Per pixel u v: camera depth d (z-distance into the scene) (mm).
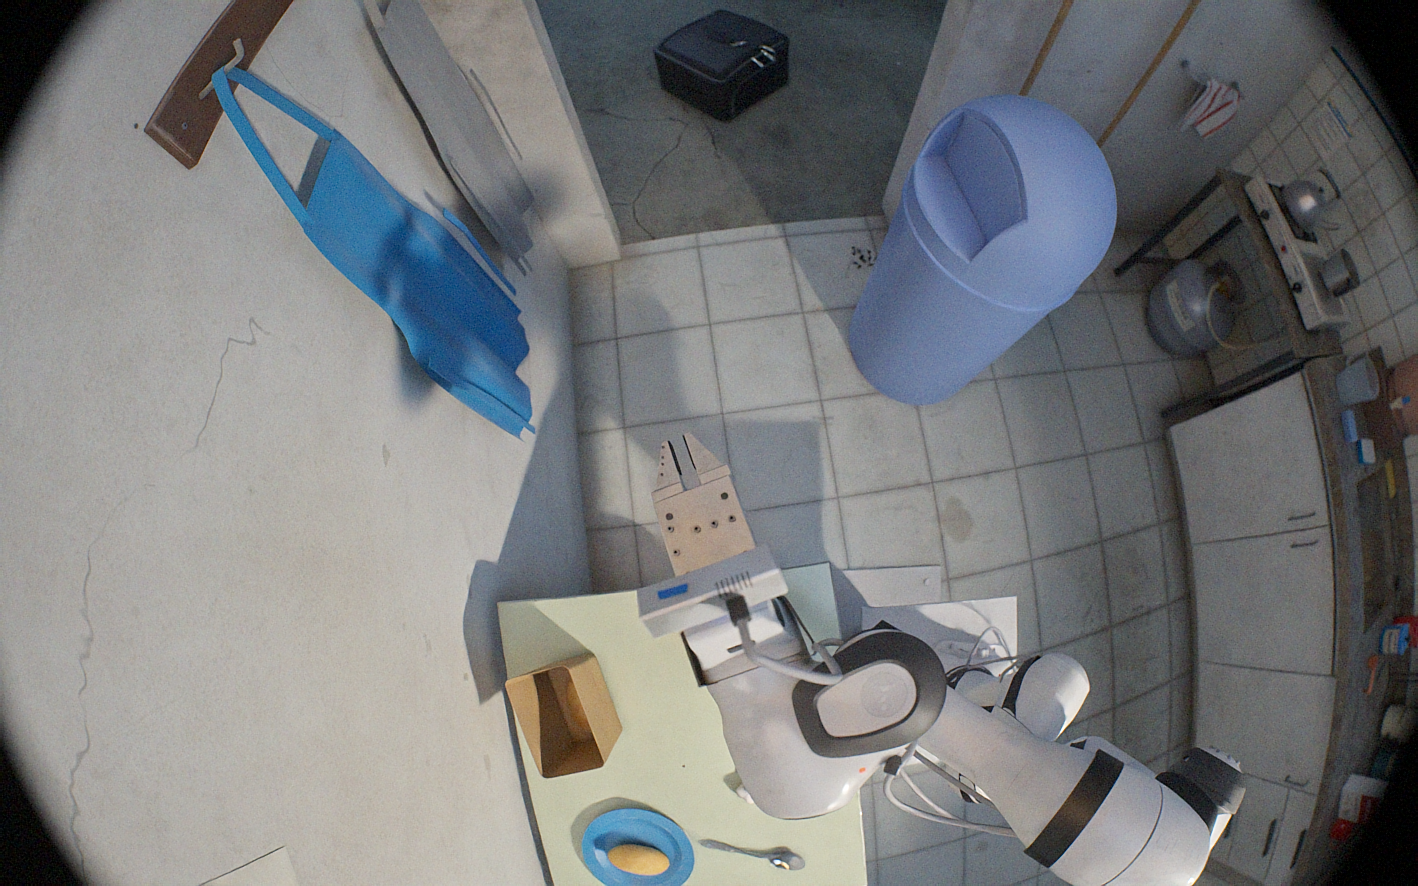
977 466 1660
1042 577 1565
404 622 658
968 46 994
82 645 176
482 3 783
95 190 191
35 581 143
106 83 159
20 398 142
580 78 2146
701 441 1735
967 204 965
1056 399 1687
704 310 1831
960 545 1611
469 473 952
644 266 1883
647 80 2109
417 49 665
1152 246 1508
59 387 184
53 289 167
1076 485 1619
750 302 1827
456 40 859
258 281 435
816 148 1962
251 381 428
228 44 291
